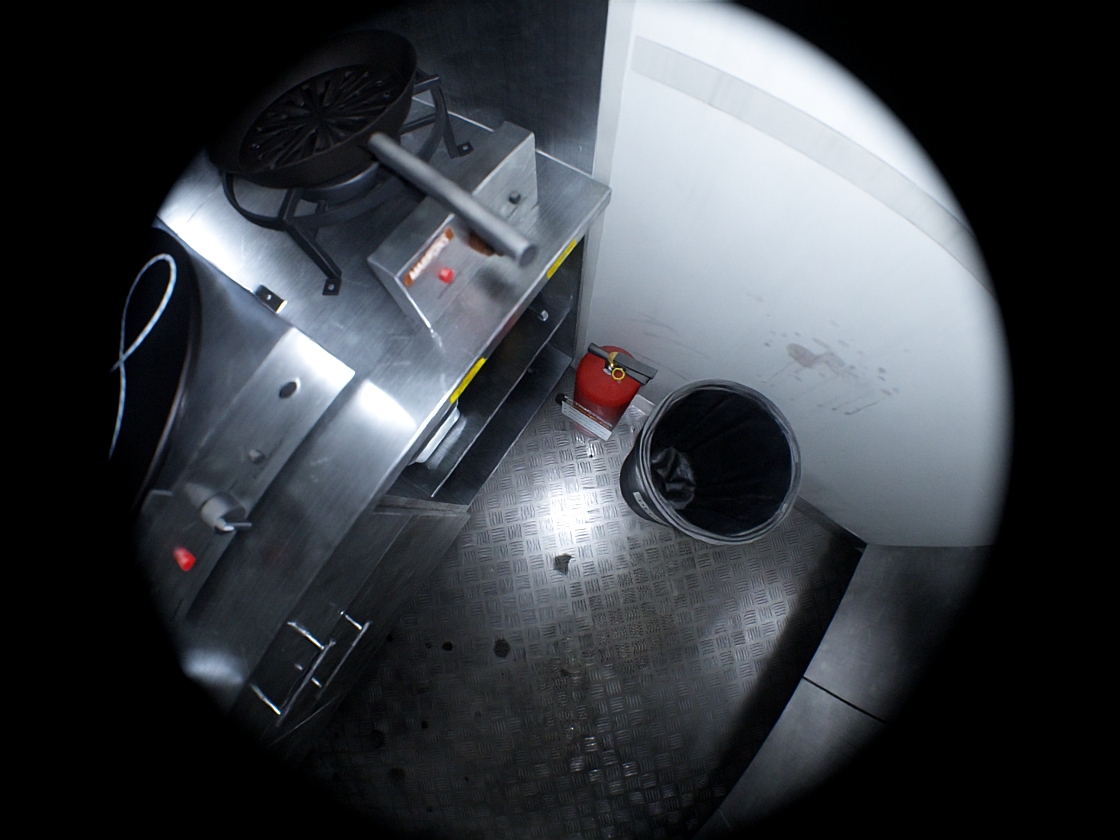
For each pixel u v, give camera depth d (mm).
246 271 529
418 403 481
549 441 1260
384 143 335
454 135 590
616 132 475
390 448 468
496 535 1189
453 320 509
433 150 451
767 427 790
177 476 313
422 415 478
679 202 519
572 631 1124
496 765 1028
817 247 449
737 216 483
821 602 1141
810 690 940
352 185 462
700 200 496
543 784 1015
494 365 899
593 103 455
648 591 1152
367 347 499
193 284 331
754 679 1088
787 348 637
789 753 850
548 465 1241
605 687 1086
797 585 1155
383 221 548
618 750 1041
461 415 870
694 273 622
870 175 333
